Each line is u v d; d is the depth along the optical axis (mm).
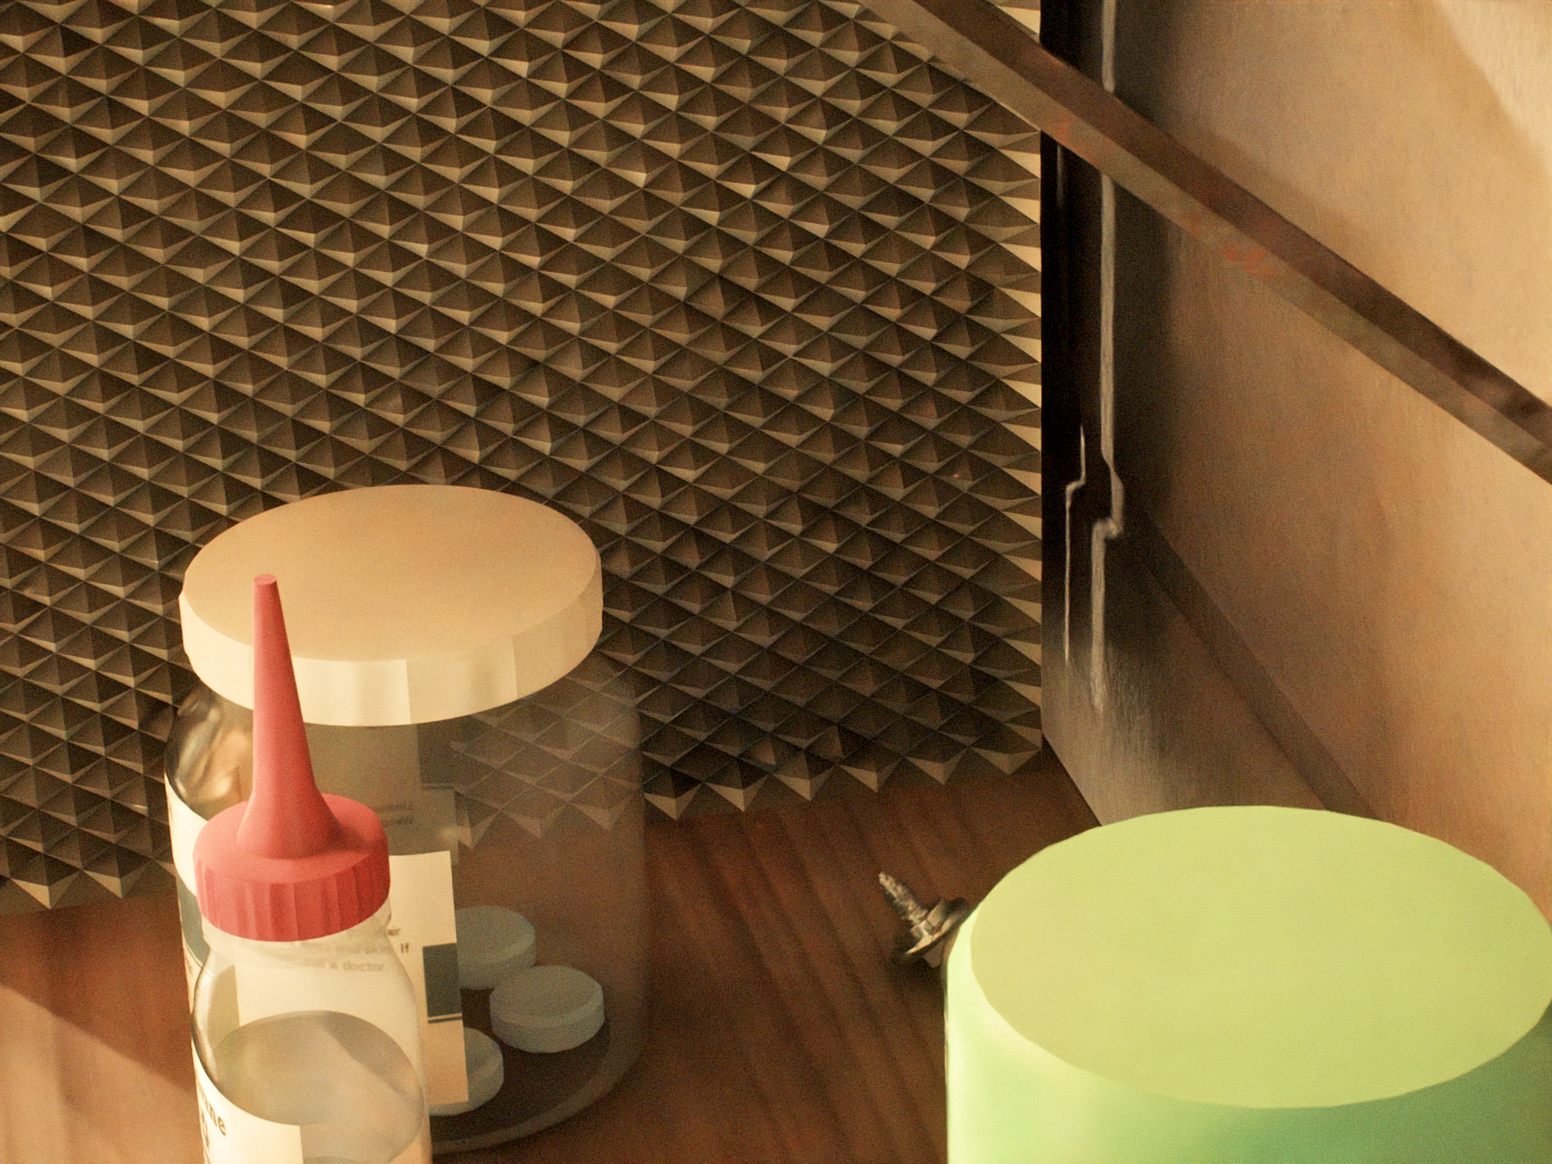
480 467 815
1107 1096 391
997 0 798
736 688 848
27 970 806
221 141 770
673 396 817
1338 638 758
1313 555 766
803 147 800
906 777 865
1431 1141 388
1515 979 406
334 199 782
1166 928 417
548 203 792
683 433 823
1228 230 432
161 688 816
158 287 781
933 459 834
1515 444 452
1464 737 699
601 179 795
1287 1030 398
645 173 791
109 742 818
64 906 829
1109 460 895
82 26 756
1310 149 739
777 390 822
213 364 788
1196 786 856
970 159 807
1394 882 424
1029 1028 400
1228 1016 401
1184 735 860
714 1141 744
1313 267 437
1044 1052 396
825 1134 744
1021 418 836
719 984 794
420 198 785
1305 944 413
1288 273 436
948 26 415
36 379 785
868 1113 750
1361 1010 401
